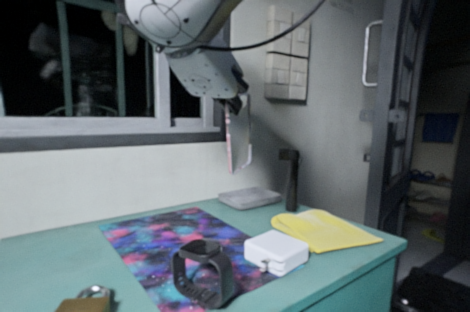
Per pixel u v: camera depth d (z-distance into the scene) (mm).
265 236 466
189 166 729
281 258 400
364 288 472
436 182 2821
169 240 514
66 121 571
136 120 653
